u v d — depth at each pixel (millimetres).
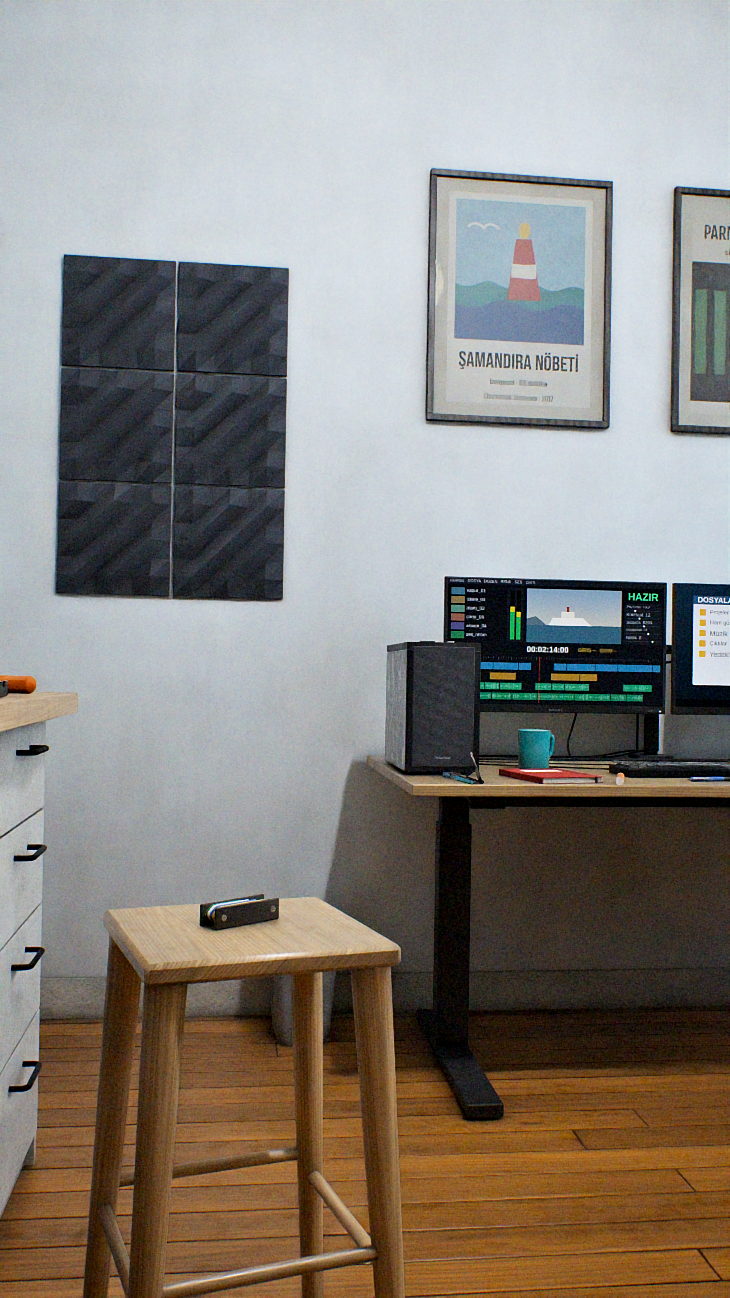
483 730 3164
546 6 3214
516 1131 2322
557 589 2984
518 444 3187
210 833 3067
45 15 3042
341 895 3108
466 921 2745
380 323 3143
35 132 3034
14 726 1547
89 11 3056
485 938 3156
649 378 3237
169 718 3057
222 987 3059
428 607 3149
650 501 3233
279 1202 1990
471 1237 1878
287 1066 2678
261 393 3071
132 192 3064
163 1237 1232
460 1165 2153
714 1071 2695
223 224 3093
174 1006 1246
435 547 3154
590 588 2995
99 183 3053
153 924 1429
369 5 3151
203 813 3065
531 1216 1955
